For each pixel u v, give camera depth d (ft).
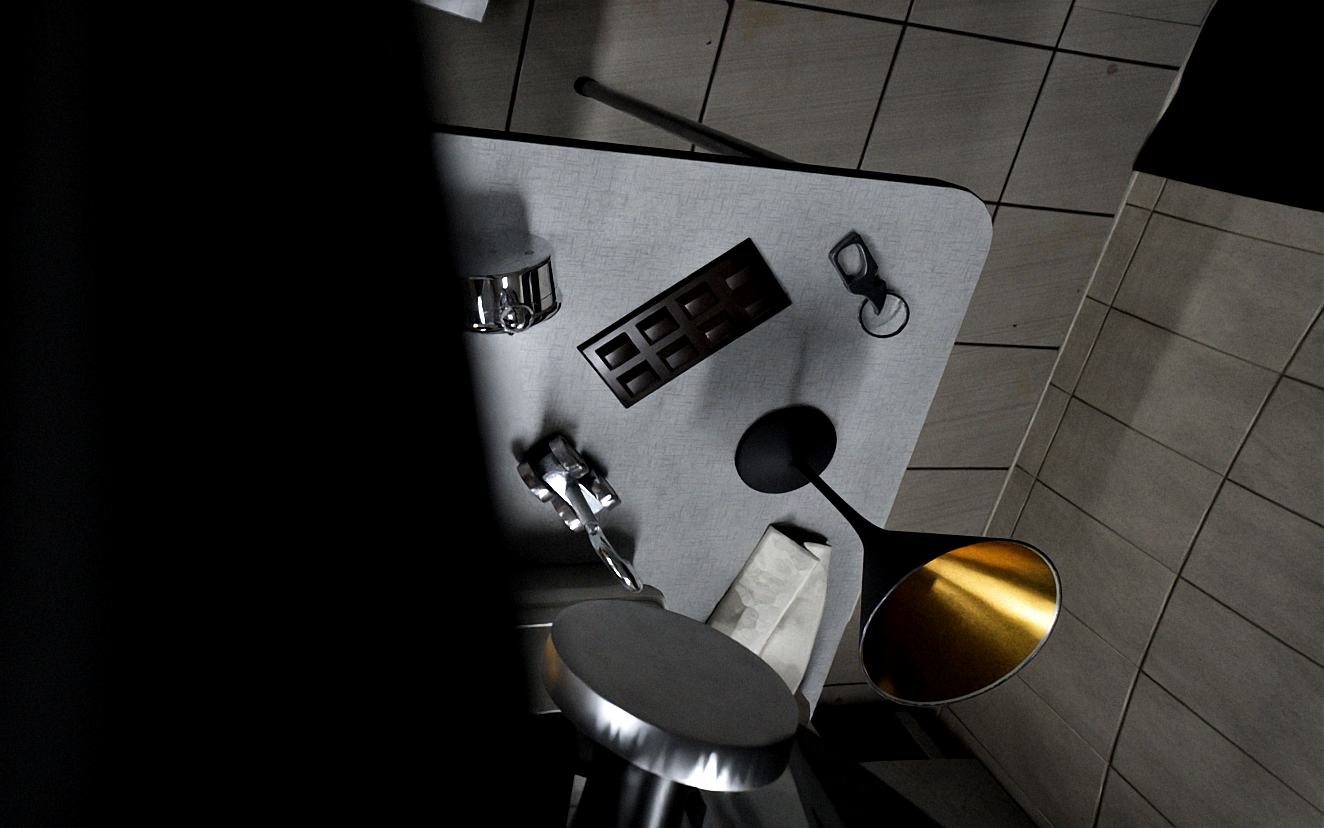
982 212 1.841
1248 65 4.527
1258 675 4.426
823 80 4.345
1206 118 4.668
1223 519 4.486
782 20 4.184
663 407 1.822
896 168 4.623
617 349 1.717
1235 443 4.446
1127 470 4.899
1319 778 4.337
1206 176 4.613
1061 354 5.349
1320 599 4.227
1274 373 4.326
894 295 1.844
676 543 1.958
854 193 1.750
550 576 1.828
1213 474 4.523
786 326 1.824
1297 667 4.316
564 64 4.006
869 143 4.531
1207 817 4.682
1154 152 4.878
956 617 1.552
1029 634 1.497
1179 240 4.749
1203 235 4.641
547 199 1.600
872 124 4.504
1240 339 4.450
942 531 5.666
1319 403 4.193
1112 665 4.951
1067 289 5.200
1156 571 4.745
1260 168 4.404
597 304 1.701
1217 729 4.582
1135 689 4.858
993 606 1.529
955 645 1.534
